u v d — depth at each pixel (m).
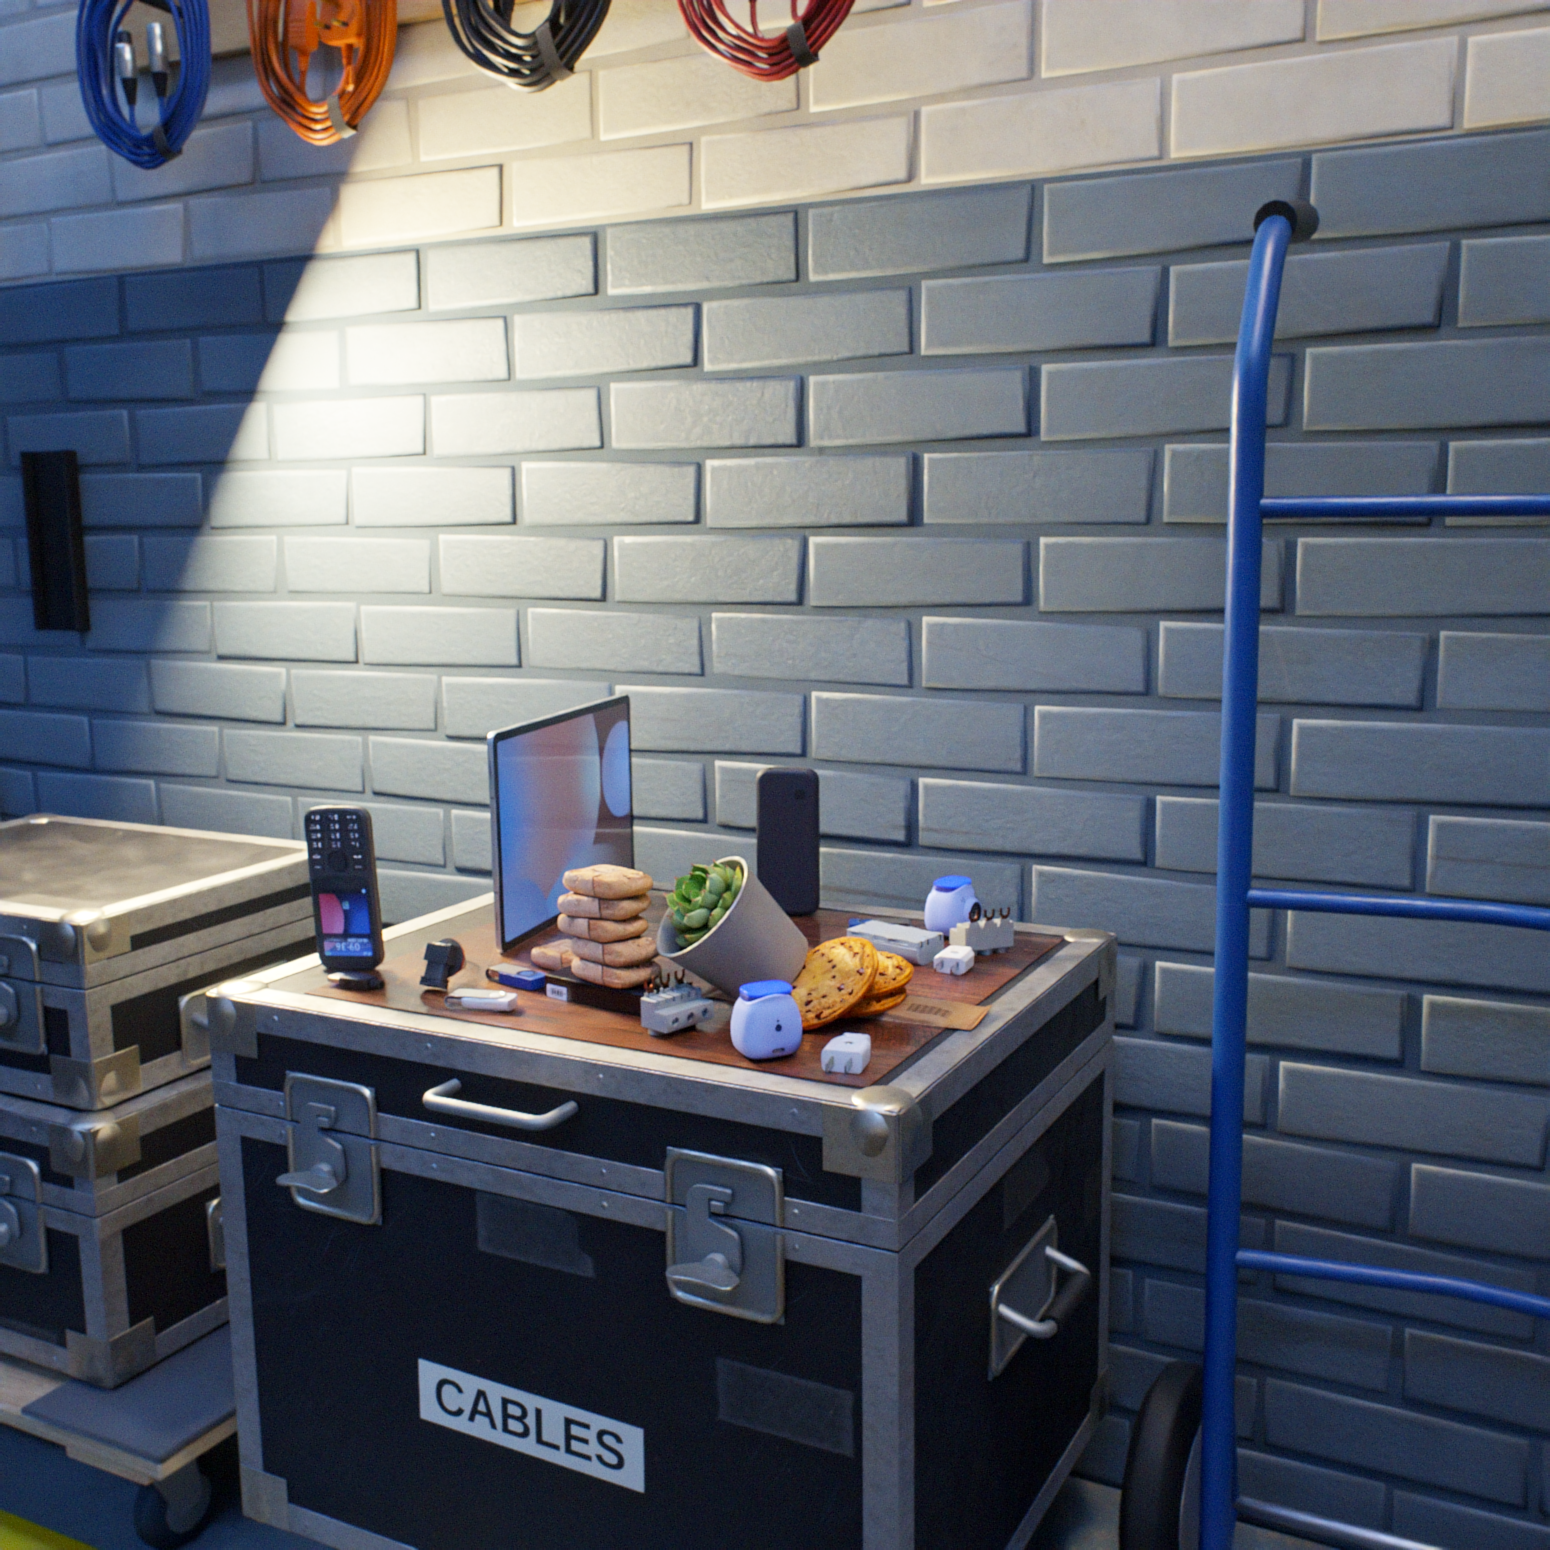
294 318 1.817
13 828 1.856
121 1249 1.464
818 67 1.492
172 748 2.008
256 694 1.928
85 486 2.009
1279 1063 1.434
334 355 1.802
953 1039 1.138
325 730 1.891
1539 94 1.229
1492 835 1.323
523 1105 1.143
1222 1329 1.280
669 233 1.587
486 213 1.680
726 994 1.204
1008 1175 1.201
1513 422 1.271
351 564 1.834
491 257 1.685
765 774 1.462
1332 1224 1.433
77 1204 1.446
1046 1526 1.508
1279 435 1.356
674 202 1.581
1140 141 1.371
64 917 1.440
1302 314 1.330
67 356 1.991
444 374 1.735
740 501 1.593
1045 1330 1.182
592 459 1.668
